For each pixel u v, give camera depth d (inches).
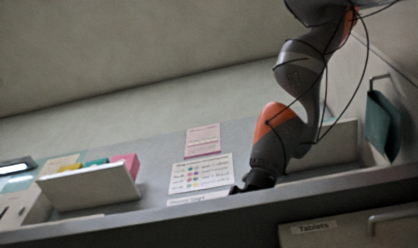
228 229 19.70
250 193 19.27
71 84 98.39
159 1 84.73
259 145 31.88
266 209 18.69
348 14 32.73
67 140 79.73
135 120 79.97
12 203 53.85
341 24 32.67
